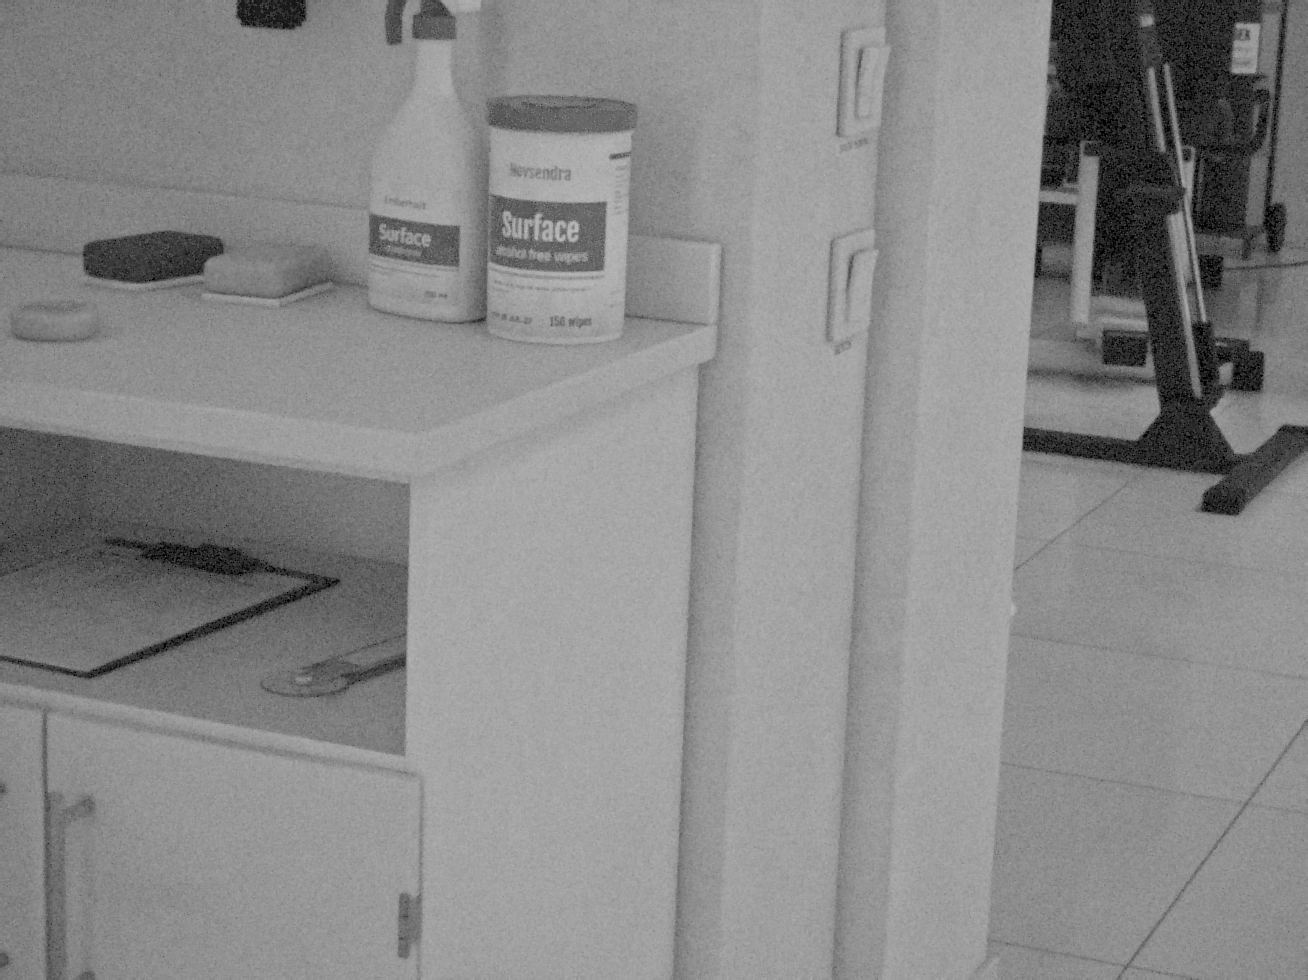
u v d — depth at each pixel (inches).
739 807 91.51
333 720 76.97
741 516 88.51
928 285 96.32
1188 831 139.12
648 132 87.19
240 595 87.89
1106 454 220.09
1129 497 208.50
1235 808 142.66
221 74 92.81
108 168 95.26
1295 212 338.34
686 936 92.15
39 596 86.90
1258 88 261.44
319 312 86.43
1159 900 129.97
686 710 90.54
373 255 86.59
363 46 90.53
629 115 82.05
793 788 96.12
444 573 73.64
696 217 87.11
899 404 97.45
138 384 74.90
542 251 81.94
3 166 96.94
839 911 102.13
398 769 74.41
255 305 87.06
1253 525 201.49
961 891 109.71
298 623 85.89
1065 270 307.84
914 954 104.91
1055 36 215.44
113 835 77.72
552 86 88.17
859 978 102.33
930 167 95.36
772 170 87.08
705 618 89.64
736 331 87.31
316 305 87.60
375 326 84.47
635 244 87.14
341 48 90.86
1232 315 289.42
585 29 87.36
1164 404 215.42
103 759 77.35
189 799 76.46
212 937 77.05
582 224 81.86
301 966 76.06
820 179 91.06
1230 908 129.30
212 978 77.33
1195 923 127.37
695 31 85.93
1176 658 168.27
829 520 96.03
